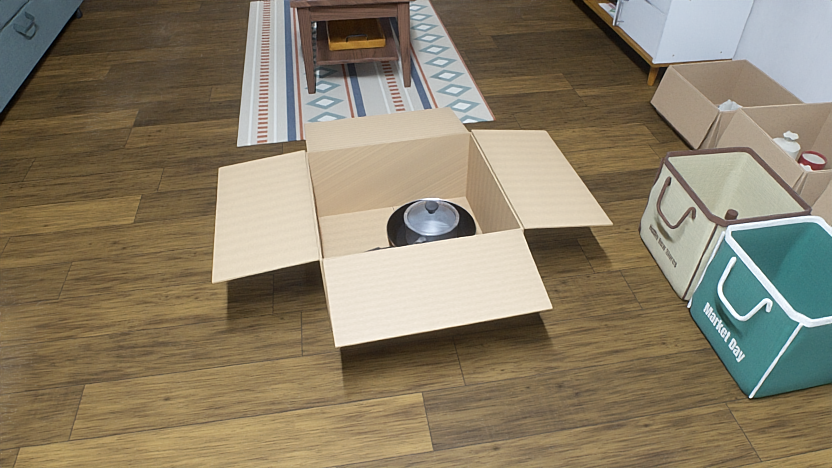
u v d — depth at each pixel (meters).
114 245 1.751
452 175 1.836
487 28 2.960
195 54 2.746
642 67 2.634
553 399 1.354
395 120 1.843
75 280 1.642
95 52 2.776
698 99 2.047
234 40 2.862
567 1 3.248
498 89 2.474
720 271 1.375
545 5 3.200
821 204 1.530
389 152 1.726
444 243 1.379
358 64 2.646
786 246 1.453
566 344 1.473
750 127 1.792
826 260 1.376
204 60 2.696
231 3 3.239
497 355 1.449
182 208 1.882
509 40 2.850
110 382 1.388
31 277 1.650
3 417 1.315
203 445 1.268
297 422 1.311
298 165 1.609
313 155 1.675
